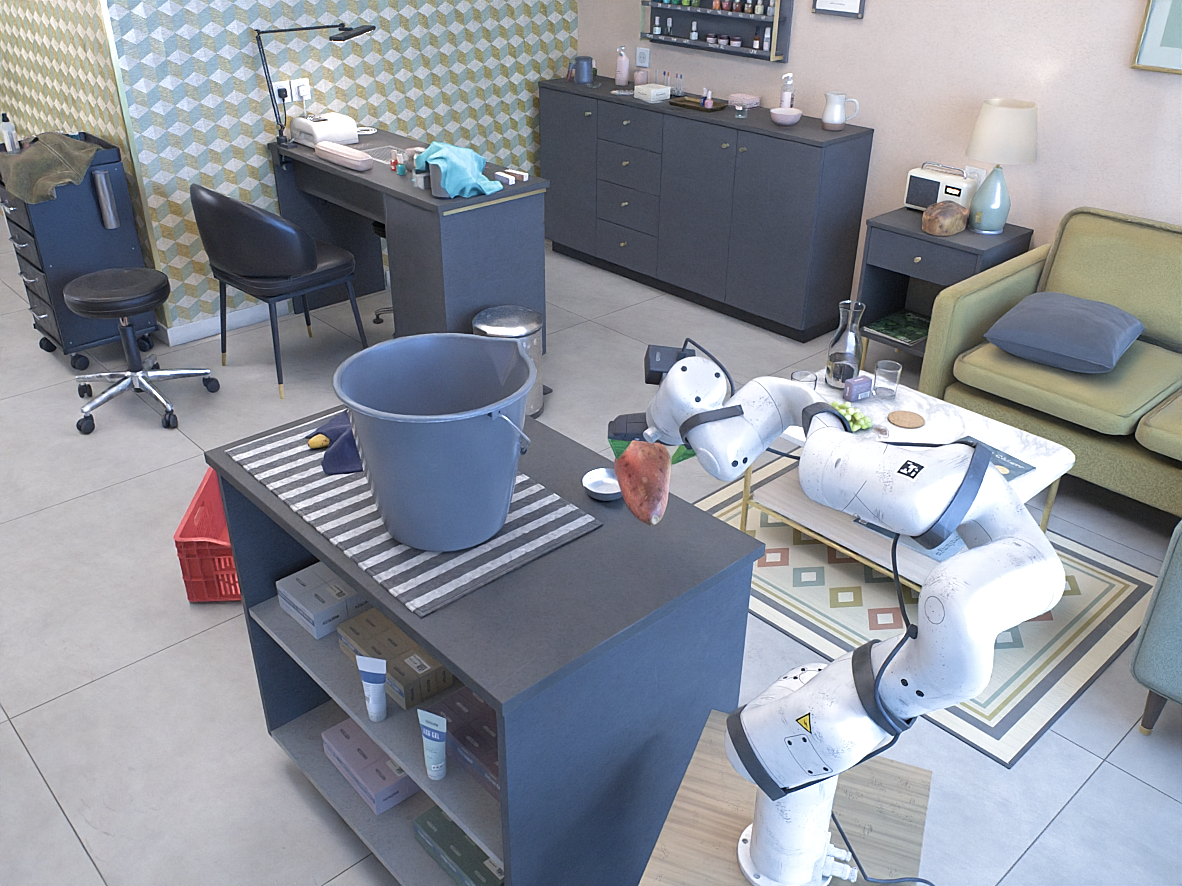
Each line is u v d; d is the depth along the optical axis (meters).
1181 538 2.144
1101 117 3.468
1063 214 3.669
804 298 4.219
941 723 2.421
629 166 4.713
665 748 1.721
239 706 2.462
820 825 1.266
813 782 1.123
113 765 2.298
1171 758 2.336
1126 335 3.103
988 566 0.977
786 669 2.589
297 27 4.177
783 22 4.241
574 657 1.428
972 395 3.314
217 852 2.097
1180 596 2.171
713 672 1.738
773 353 4.286
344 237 4.647
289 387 3.977
